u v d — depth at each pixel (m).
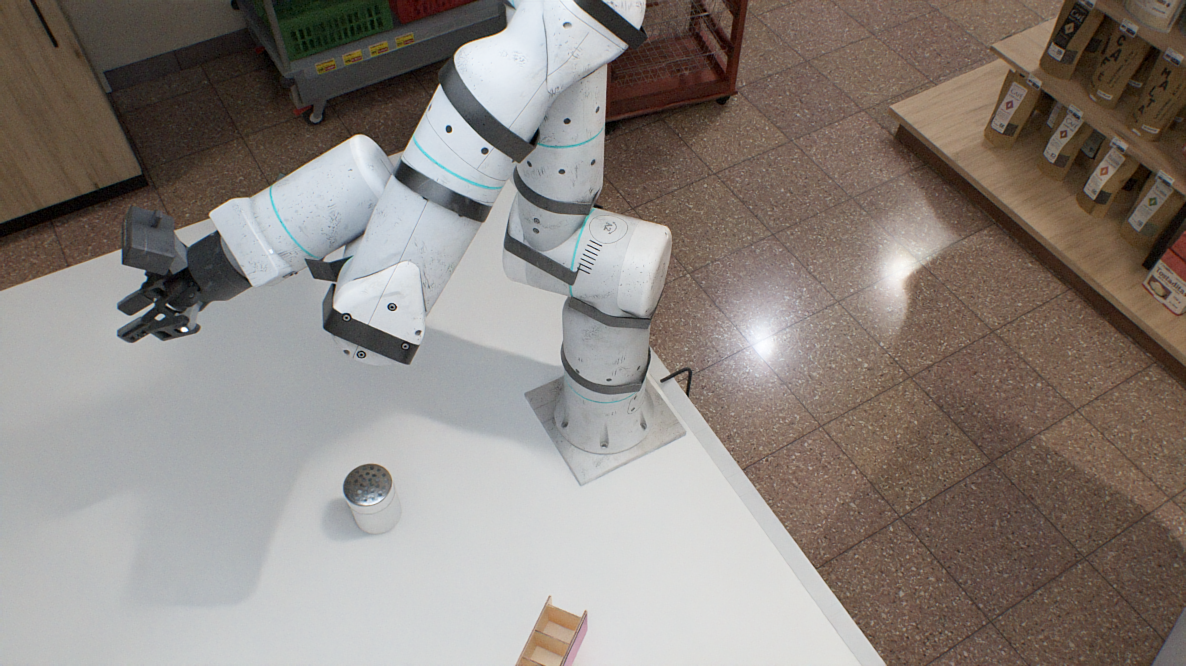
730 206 3.046
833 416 2.584
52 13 2.480
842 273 2.886
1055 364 2.698
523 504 1.461
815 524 2.395
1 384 1.575
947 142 3.076
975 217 3.034
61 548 1.407
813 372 2.669
